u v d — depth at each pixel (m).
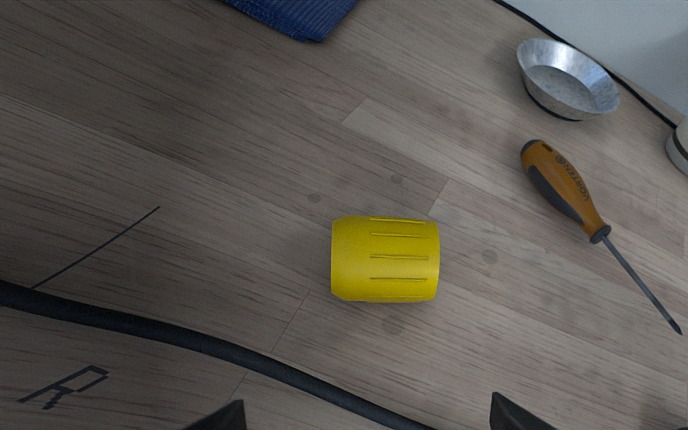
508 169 0.327
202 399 0.161
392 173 0.267
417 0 0.366
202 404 0.160
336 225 0.190
